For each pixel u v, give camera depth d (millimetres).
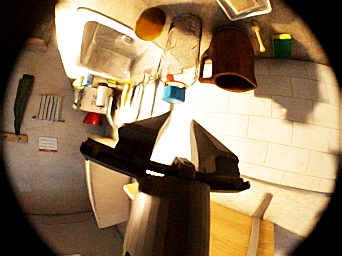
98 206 528
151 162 69
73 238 548
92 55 449
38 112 607
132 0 117
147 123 78
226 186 91
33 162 586
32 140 592
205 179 78
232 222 204
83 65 430
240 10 99
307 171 123
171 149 481
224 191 84
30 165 538
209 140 94
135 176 72
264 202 199
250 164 257
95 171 526
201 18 169
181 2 128
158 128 76
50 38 418
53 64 649
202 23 186
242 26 150
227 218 224
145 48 518
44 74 591
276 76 205
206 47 285
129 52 558
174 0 123
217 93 354
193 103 424
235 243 128
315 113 117
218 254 107
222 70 185
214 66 209
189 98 439
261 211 195
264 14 82
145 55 533
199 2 120
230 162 82
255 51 217
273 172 203
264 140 236
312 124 126
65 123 978
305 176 125
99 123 1125
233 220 212
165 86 191
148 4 136
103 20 164
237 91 245
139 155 74
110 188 607
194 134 126
